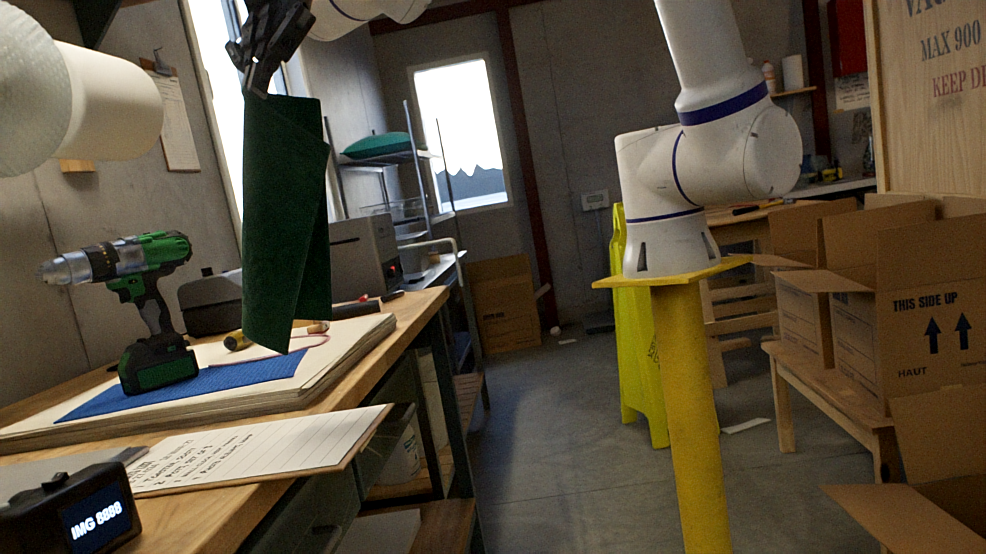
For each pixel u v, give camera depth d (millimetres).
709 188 1487
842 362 2253
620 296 3324
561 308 6177
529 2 5670
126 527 682
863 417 1984
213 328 2051
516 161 5956
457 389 3873
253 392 1076
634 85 5784
